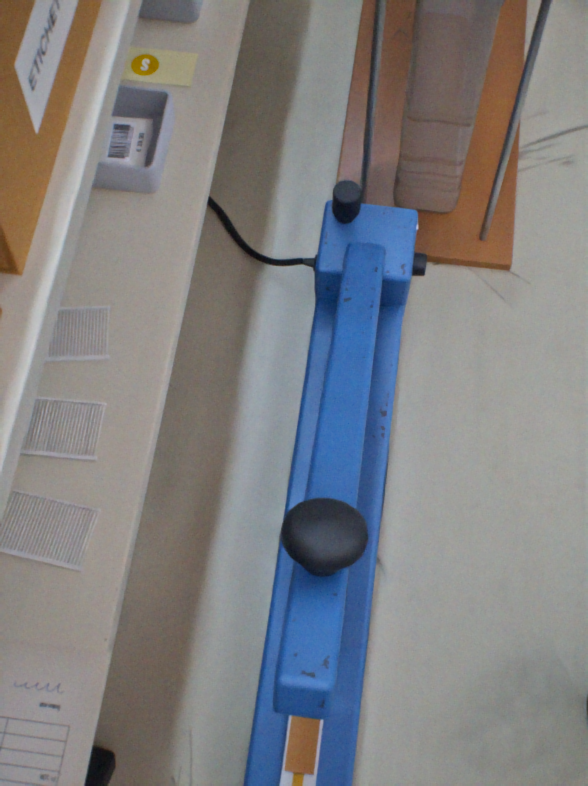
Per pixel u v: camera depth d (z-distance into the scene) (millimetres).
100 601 670
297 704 613
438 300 1058
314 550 631
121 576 677
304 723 820
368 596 876
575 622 919
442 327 1044
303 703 612
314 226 1095
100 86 500
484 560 943
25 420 440
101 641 659
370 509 908
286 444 990
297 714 619
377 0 822
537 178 1122
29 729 636
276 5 1227
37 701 643
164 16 875
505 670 901
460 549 947
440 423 1000
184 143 826
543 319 1049
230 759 870
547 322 1047
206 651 908
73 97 496
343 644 858
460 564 941
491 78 1165
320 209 1104
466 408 1007
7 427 424
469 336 1040
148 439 718
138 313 760
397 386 1016
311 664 611
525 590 931
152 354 746
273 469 979
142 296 766
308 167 1127
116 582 676
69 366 742
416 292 1062
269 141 1142
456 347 1035
